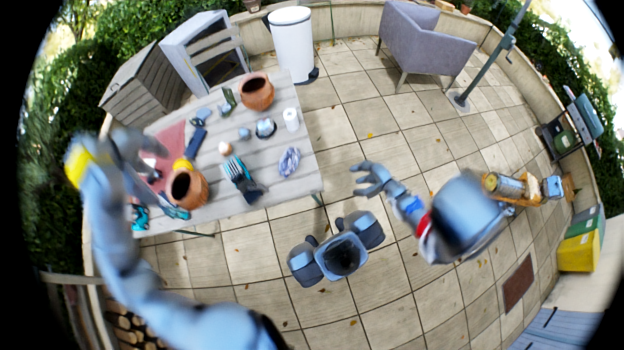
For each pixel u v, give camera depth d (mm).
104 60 892
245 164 584
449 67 1290
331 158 1383
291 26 1086
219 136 627
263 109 629
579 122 741
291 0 1534
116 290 84
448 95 1680
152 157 594
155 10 947
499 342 692
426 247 288
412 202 401
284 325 929
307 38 1260
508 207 1112
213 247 1121
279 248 1141
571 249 689
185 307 112
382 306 989
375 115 1536
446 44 1053
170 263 1035
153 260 1022
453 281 1017
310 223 1208
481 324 826
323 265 432
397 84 1697
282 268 1090
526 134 1551
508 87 1901
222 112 647
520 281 907
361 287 1045
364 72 1753
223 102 692
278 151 601
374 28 1979
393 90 1660
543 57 1301
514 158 1407
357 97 1611
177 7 1117
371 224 523
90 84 775
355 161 1376
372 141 1440
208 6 1380
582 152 894
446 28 2035
